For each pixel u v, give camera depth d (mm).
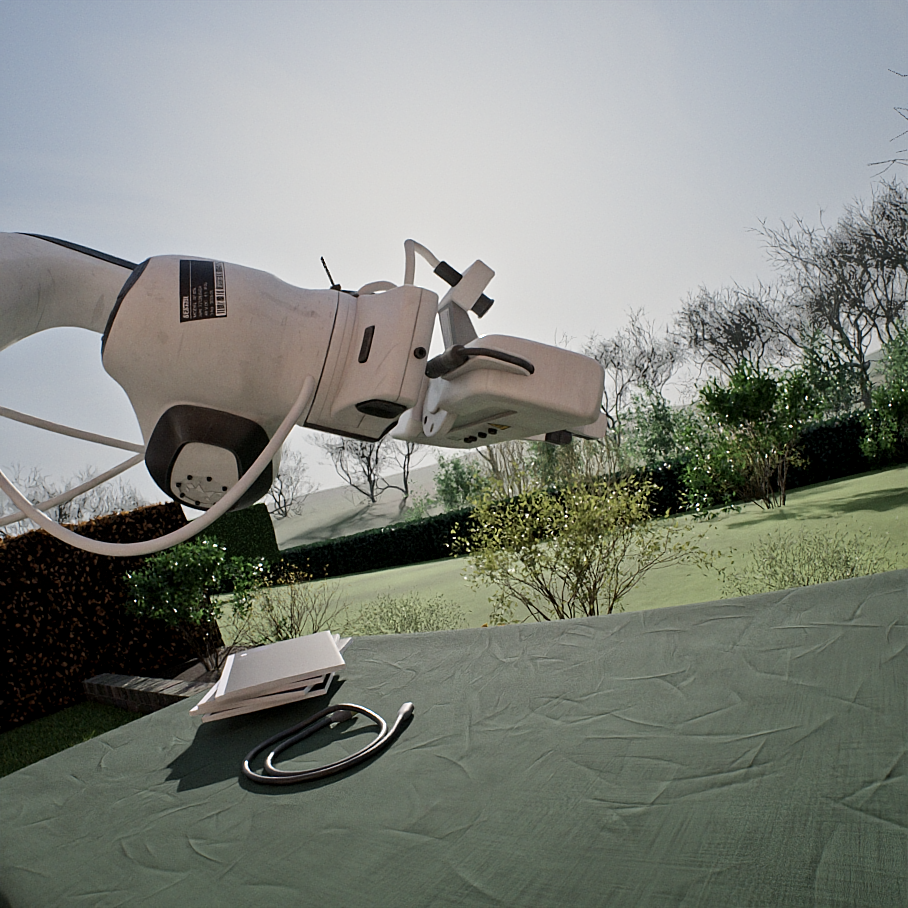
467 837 381
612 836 337
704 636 630
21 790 632
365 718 676
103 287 402
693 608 724
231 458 371
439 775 488
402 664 866
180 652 5163
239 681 751
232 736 709
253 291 335
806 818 288
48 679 4192
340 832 425
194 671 4726
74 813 539
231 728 742
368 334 335
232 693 709
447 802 438
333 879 361
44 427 368
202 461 371
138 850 442
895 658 421
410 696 717
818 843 266
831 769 322
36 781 655
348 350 348
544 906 289
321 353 344
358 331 350
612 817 358
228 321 325
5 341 362
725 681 504
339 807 468
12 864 445
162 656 5039
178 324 318
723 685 497
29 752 3153
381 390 315
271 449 323
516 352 328
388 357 316
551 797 406
